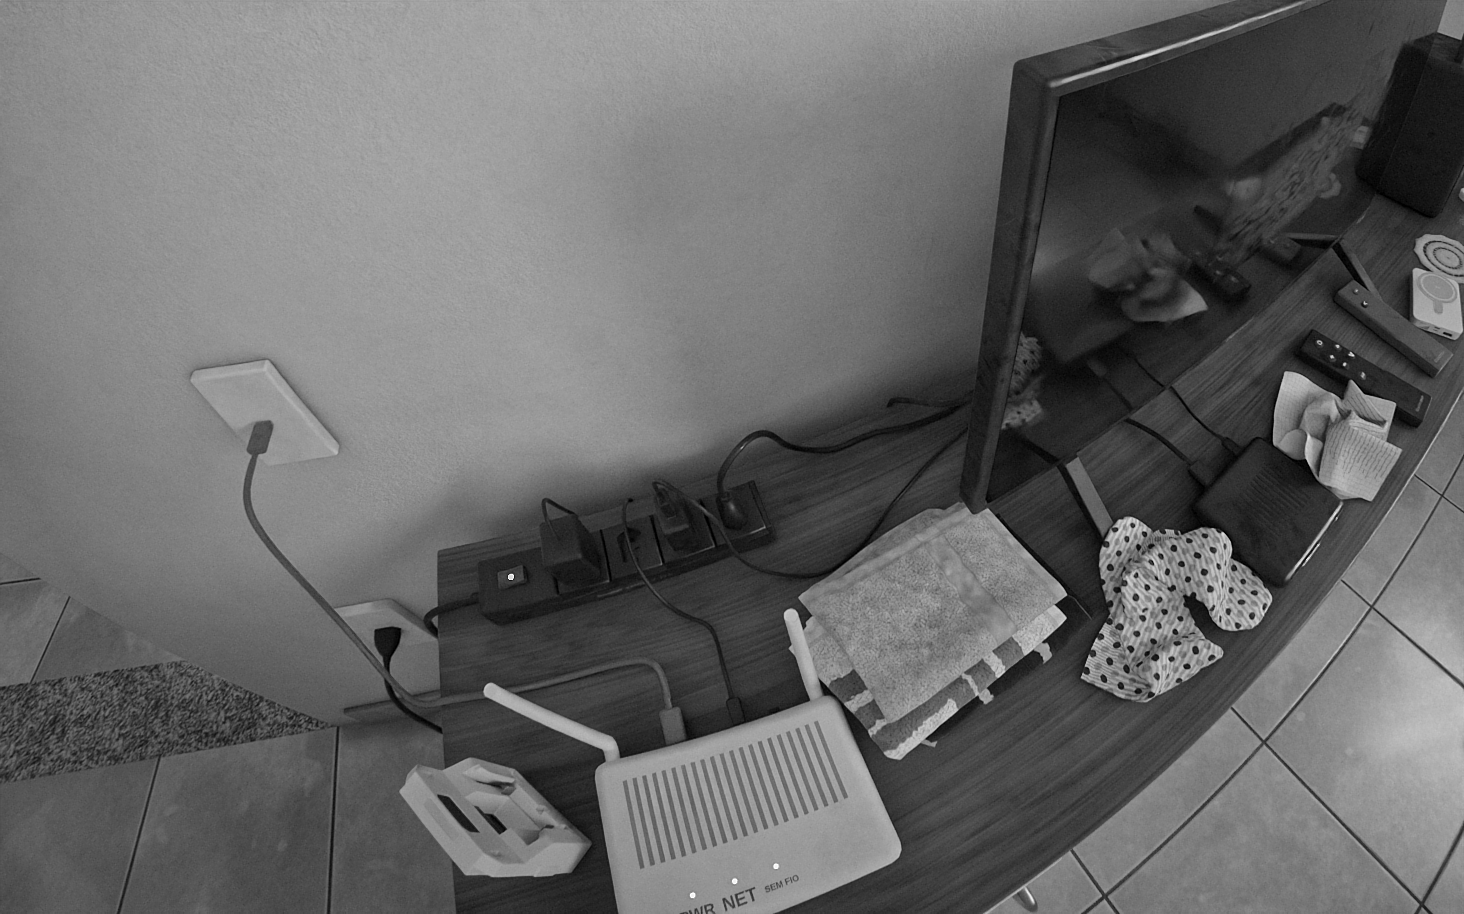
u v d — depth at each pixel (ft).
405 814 0.902
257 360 0.829
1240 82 1.137
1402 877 0.826
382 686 1.193
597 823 0.572
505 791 0.536
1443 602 1.953
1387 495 1.342
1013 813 0.696
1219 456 1.588
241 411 0.787
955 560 1.210
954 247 1.917
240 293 0.792
